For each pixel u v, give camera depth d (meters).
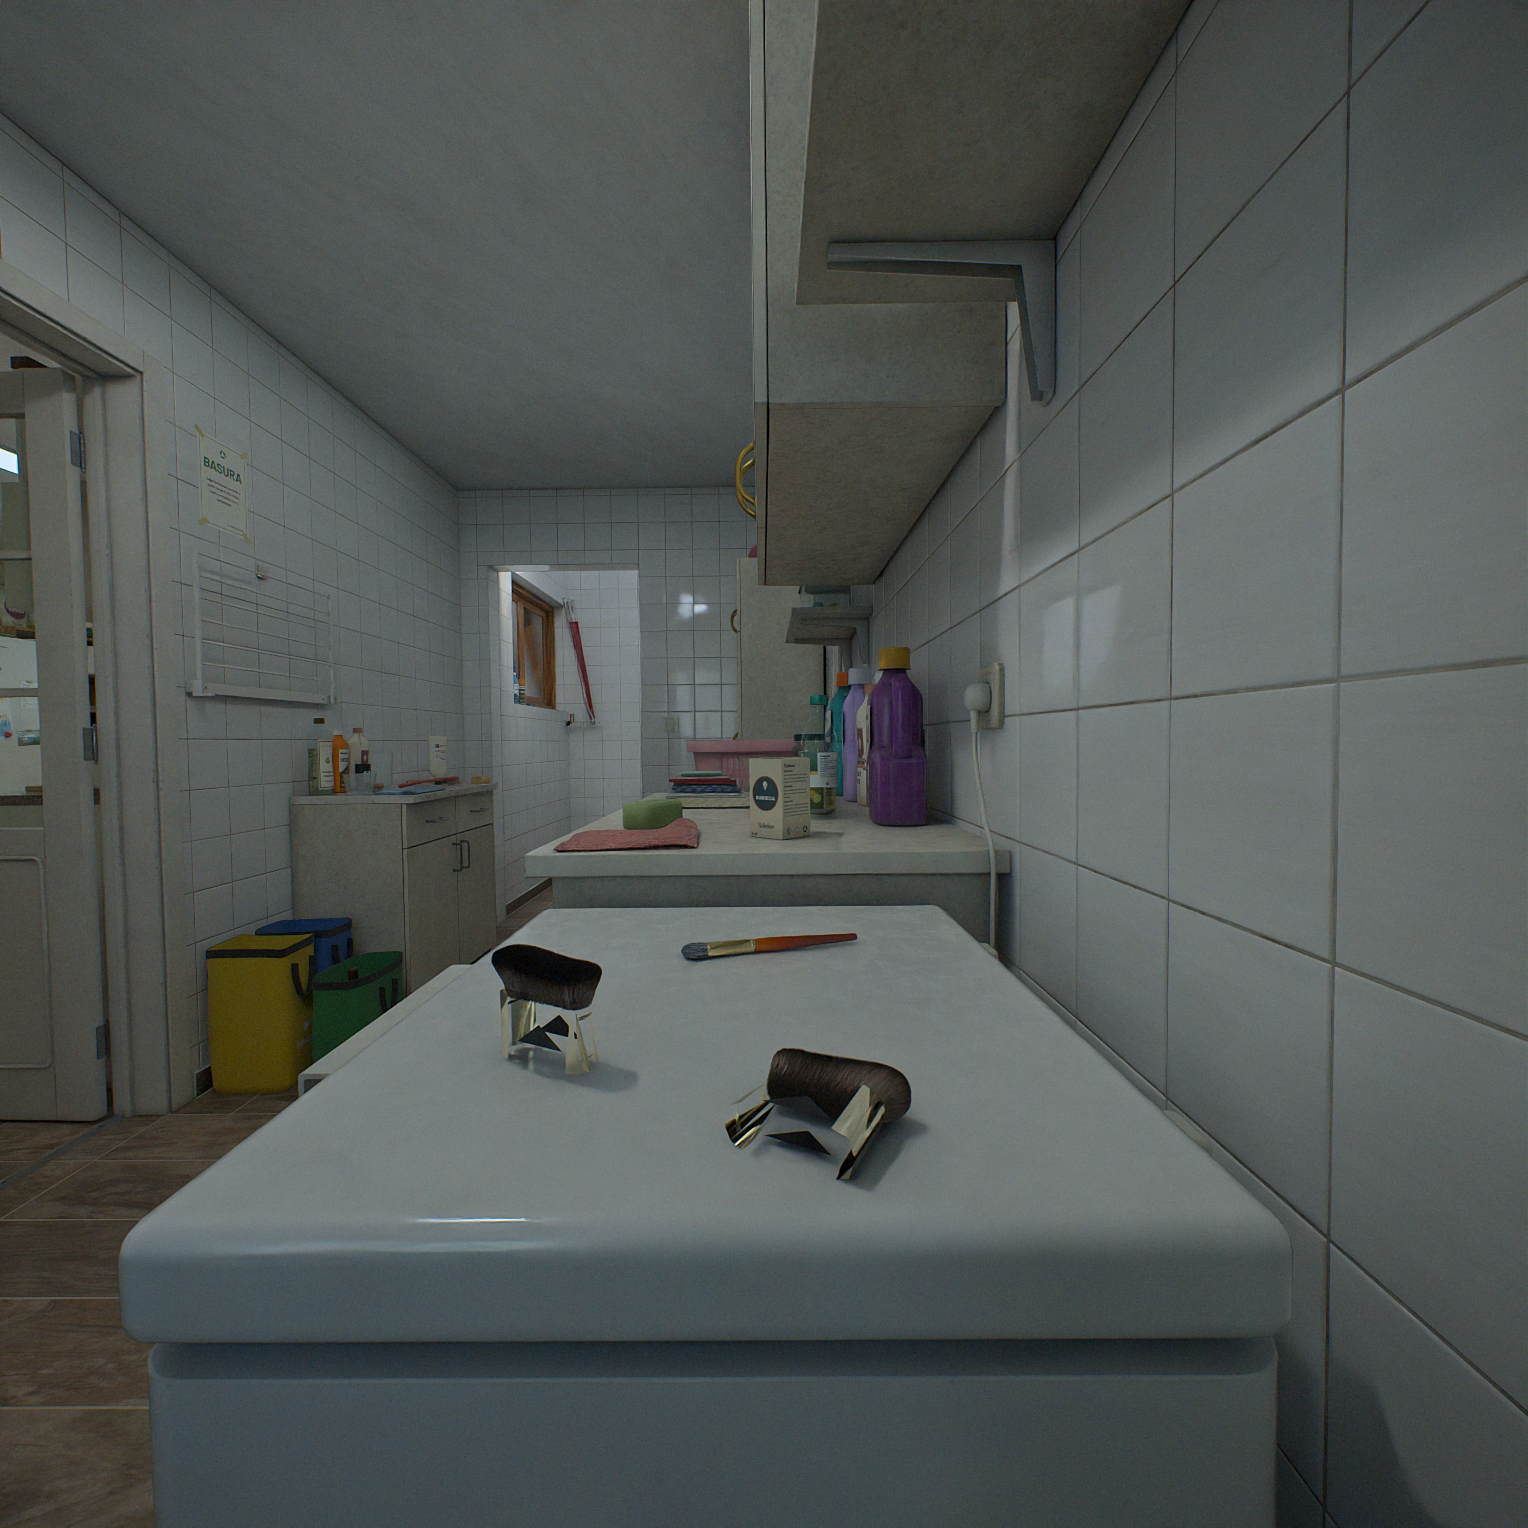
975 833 0.998
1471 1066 0.300
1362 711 0.353
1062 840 0.709
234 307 2.256
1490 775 0.291
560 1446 0.279
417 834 2.563
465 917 2.968
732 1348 0.292
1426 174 0.316
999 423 0.882
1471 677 0.299
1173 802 0.516
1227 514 0.454
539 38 1.415
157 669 1.940
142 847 1.942
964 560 1.039
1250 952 0.437
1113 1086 0.388
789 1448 0.278
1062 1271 0.275
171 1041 1.974
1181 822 0.507
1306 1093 0.393
